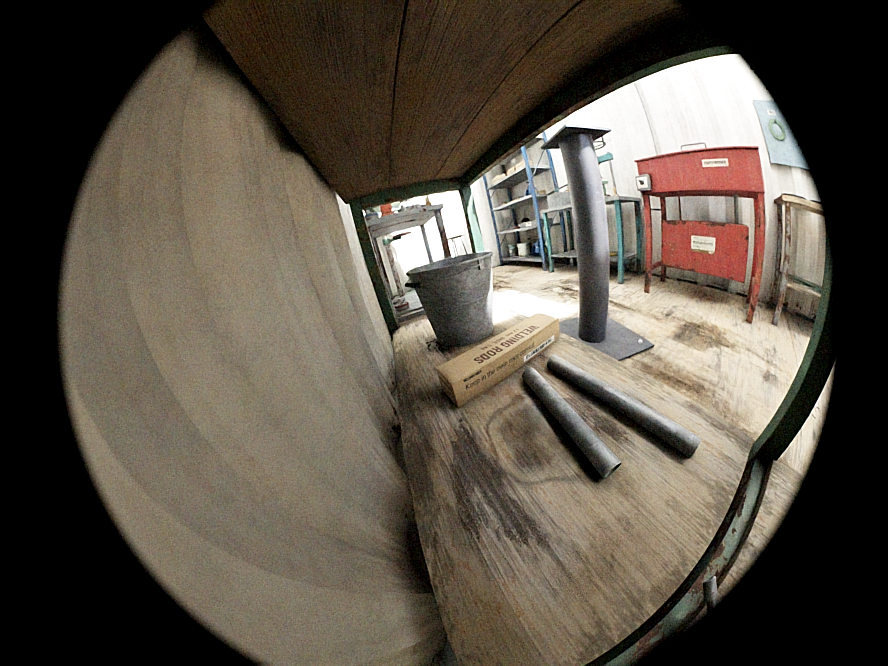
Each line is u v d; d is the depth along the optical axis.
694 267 0.675
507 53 0.152
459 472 0.263
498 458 0.270
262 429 0.128
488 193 2.775
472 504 0.210
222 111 0.070
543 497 0.192
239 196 0.126
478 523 0.183
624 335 0.734
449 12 0.077
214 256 0.108
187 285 0.081
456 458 0.288
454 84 0.228
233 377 0.116
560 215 2.111
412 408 0.427
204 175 0.081
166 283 0.060
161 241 0.052
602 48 0.093
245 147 0.120
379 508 0.252
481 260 0.527
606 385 0.291
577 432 0.240
